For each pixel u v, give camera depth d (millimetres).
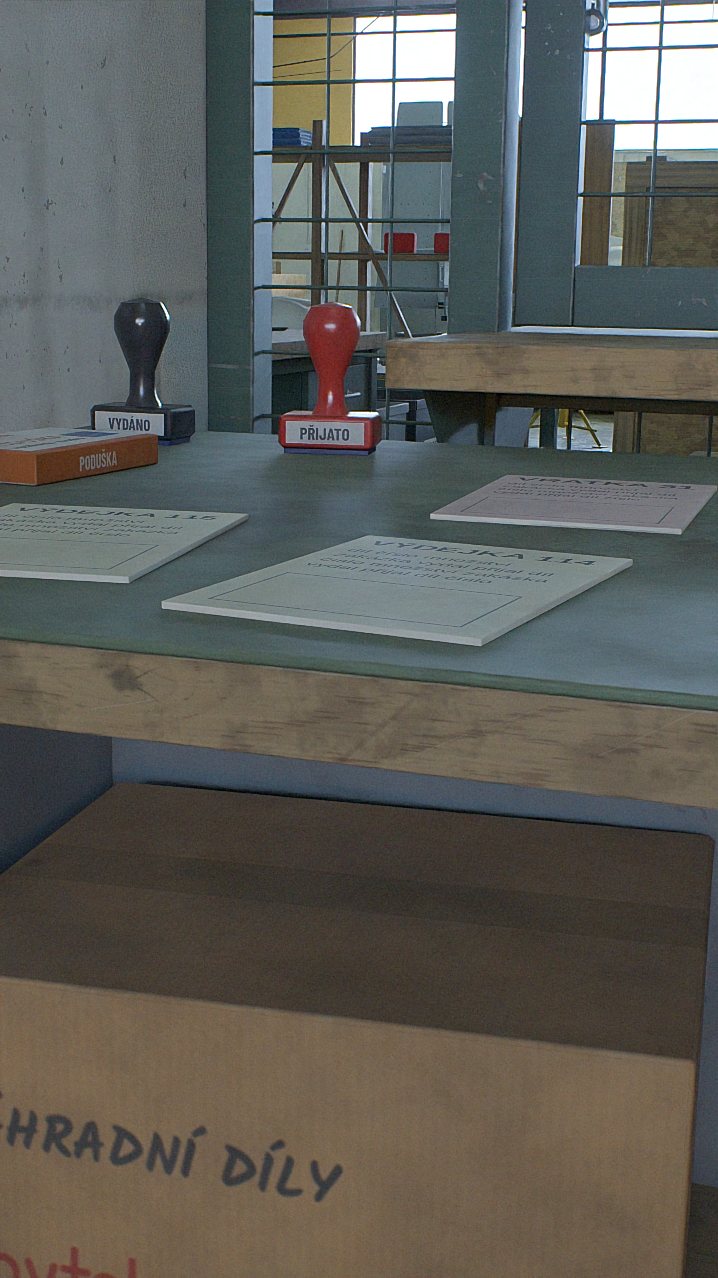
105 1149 722
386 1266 701
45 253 1039
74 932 765
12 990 716
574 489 768
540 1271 684
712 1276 892
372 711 435
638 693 407
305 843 889
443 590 518
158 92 1164
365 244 6552
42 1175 733
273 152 1239
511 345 988
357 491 767
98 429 962
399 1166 690
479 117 1164
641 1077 655
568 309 1197
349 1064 685
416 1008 692
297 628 471
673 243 5374
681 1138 657
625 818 952
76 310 1082
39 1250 742
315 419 915
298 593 510
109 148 1105
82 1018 711
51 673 467
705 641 462
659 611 503
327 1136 695
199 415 1276
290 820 926
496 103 1158
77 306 1083
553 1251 681
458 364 1001
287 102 13435
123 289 1141
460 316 1198
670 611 503
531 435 10582
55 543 595
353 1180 696
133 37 1123
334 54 12997
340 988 710
